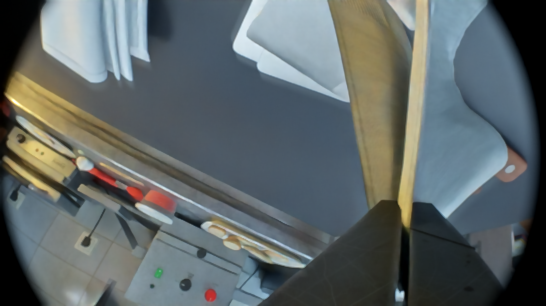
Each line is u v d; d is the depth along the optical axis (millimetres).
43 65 425
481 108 194
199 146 472
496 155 77
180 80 319
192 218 862
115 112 483
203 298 782
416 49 52
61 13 197
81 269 961
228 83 291
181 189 650
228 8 207
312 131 311
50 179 756
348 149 315
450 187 69
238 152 434
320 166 375
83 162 670
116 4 192
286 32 161
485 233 1038
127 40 224
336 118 276
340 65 174
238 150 428
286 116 304
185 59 282
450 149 75
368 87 77
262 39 169
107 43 237
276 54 178
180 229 839
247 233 723
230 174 538
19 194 934
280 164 416
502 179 229
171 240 807
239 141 400
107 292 965
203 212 696
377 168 67
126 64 250
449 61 102
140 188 756
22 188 966
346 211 481
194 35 247
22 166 727
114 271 1013
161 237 799
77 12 183
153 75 330
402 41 116
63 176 739
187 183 682
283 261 807
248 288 1209
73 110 651
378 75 83
